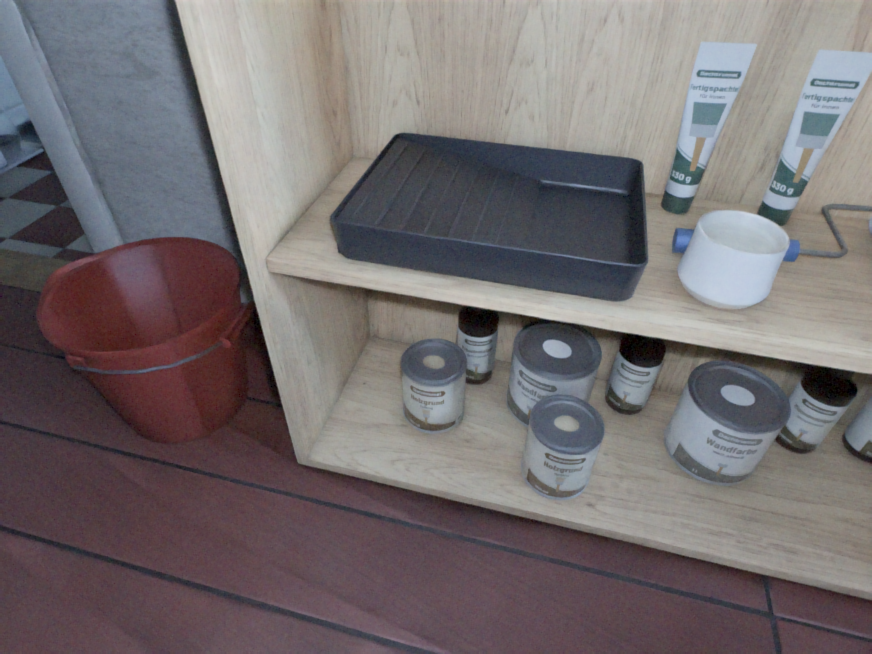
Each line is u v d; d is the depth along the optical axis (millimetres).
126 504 858
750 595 761
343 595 757
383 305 976
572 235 636
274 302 645
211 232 1003
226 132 501
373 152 790
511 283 565
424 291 576
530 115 700
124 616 735
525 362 817
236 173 527
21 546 806
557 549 809
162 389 829
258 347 1124
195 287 1010
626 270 517
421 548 808
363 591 762
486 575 779
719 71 587
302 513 849
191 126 869
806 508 773
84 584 766
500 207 659
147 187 973
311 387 799
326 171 721
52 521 836
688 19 593
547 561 796
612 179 705
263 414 994
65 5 793
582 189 718
